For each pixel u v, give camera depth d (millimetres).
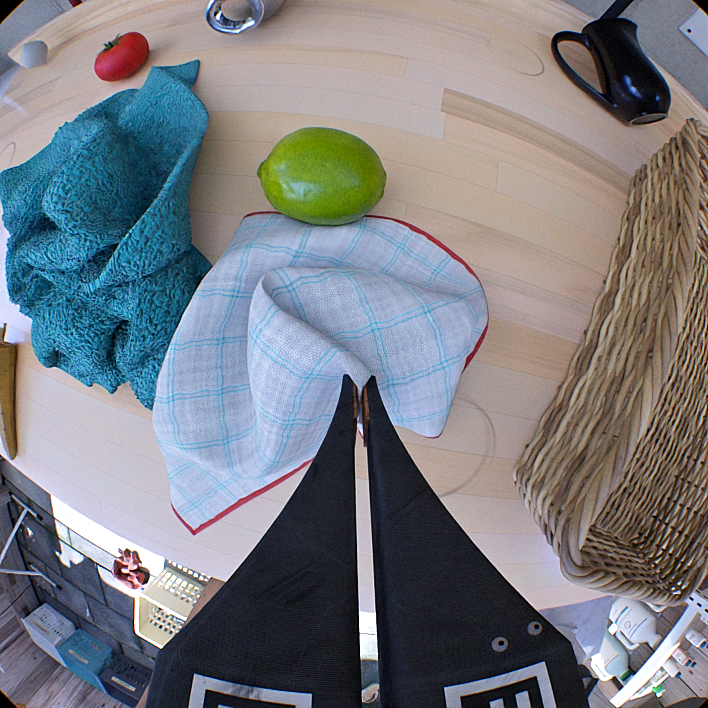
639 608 576
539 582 205
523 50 187
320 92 187
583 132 191
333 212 153
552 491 137
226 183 188
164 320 150
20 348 188
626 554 166
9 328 187
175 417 151
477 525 201
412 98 188
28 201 104
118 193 129
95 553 1128
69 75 174
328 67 185
